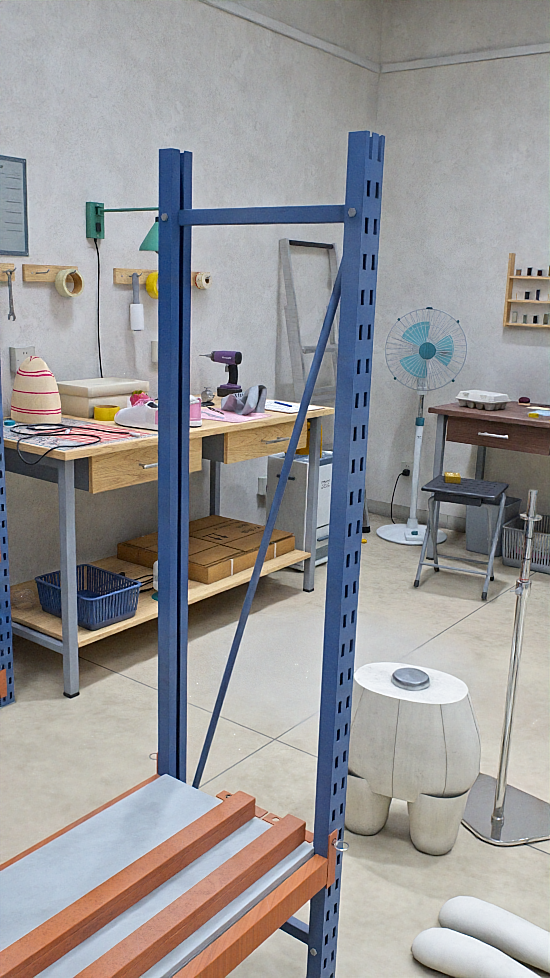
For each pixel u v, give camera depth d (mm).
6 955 1157
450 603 3662
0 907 1300
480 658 3123
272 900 1353
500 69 4200
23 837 2037
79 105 3115
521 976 1574
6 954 1158
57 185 3100
